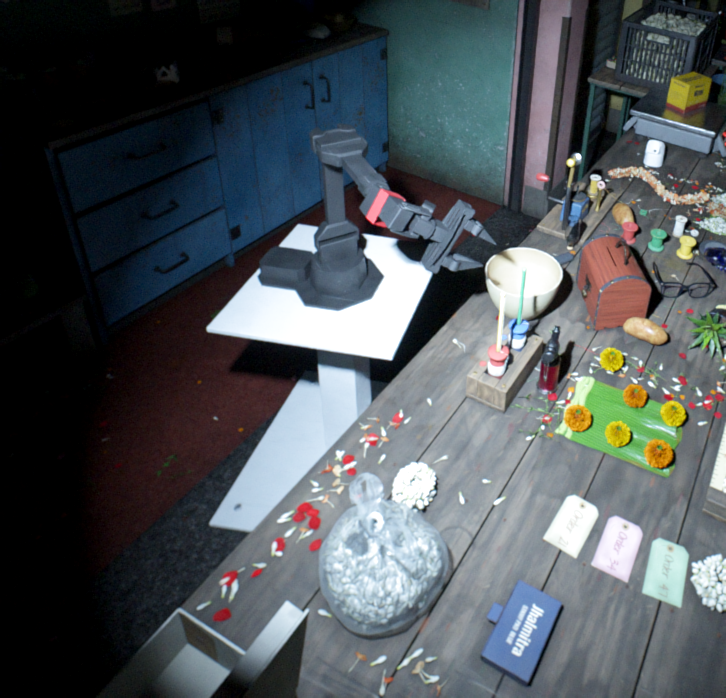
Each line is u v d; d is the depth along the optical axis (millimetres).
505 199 3231
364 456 1145
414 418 1232
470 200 3263
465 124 3147
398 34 3096
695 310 1623
